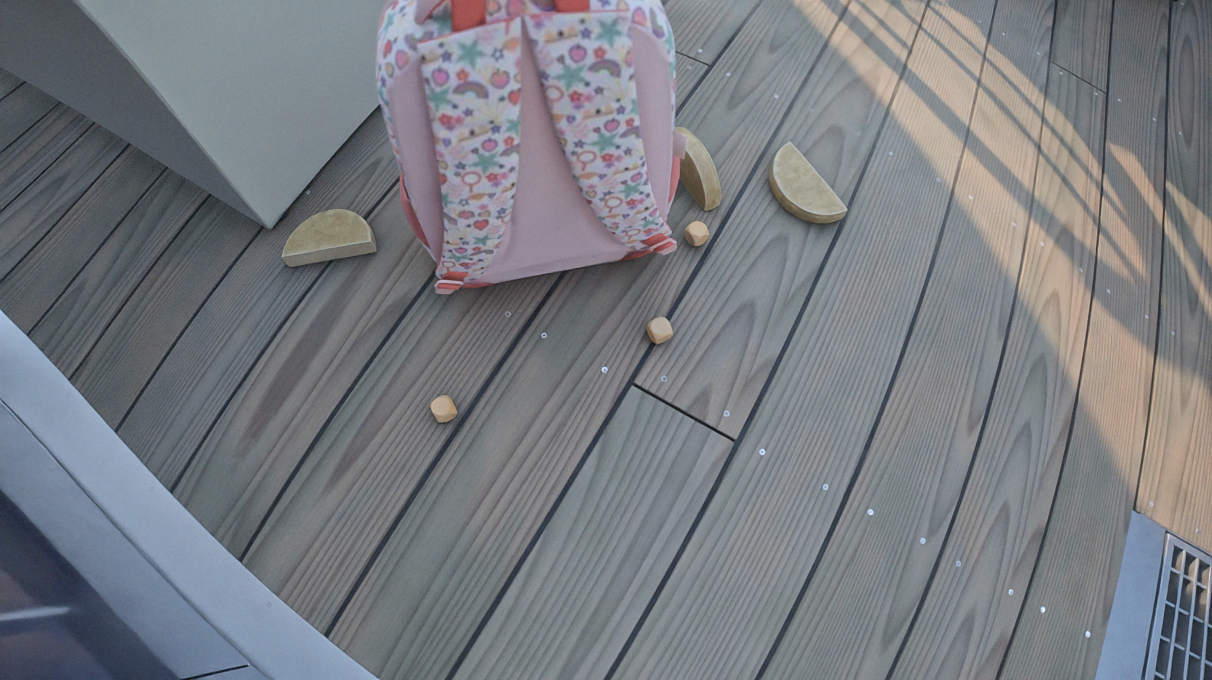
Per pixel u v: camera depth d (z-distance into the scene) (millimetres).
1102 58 1009
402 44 405
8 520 472
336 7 677
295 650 583
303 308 746
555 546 642
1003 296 770
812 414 703
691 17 967
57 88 800
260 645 582
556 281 767
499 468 674
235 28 553
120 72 508
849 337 741
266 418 688
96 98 692
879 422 701
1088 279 788
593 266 773
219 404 693
